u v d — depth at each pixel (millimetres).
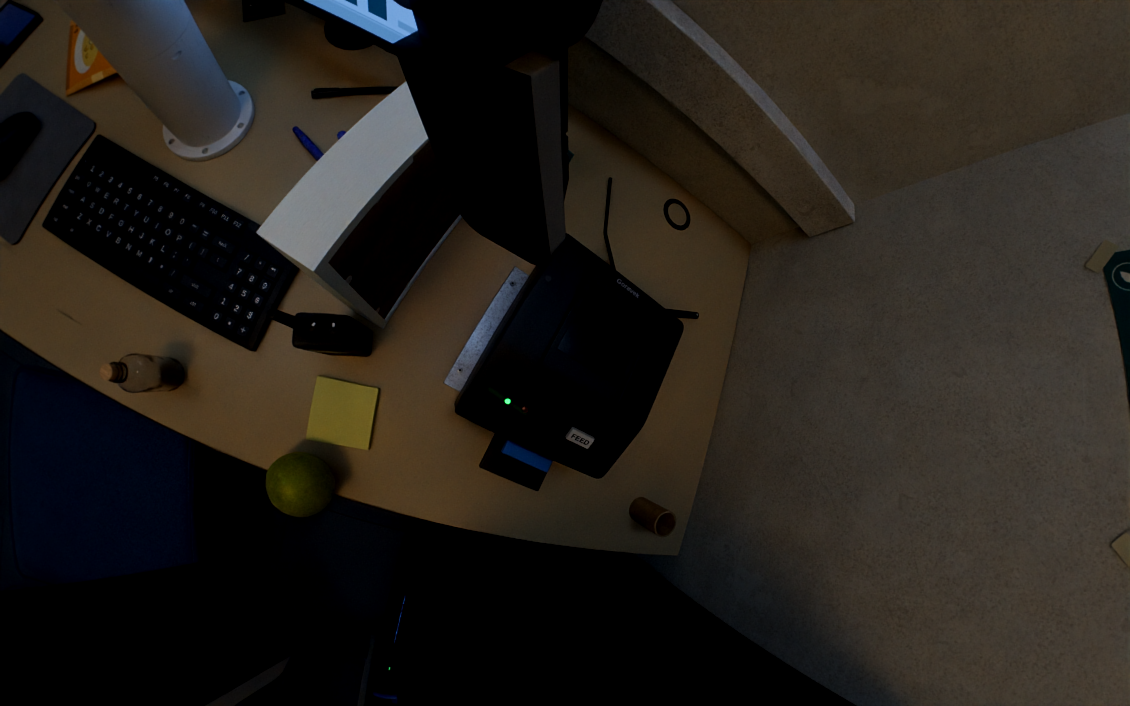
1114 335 187
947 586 247
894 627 268
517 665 237
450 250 409
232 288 246
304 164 302
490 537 510
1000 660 174
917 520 303
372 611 782
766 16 312
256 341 265
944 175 405
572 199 514
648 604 446
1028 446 235
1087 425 192
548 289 330
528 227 52
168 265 201
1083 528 167
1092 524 162
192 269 220
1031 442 234
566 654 276
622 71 444
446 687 180
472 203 54
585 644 304
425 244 345
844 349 474
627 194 575
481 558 423
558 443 353
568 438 349
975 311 326
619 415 365
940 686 202
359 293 238
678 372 603
